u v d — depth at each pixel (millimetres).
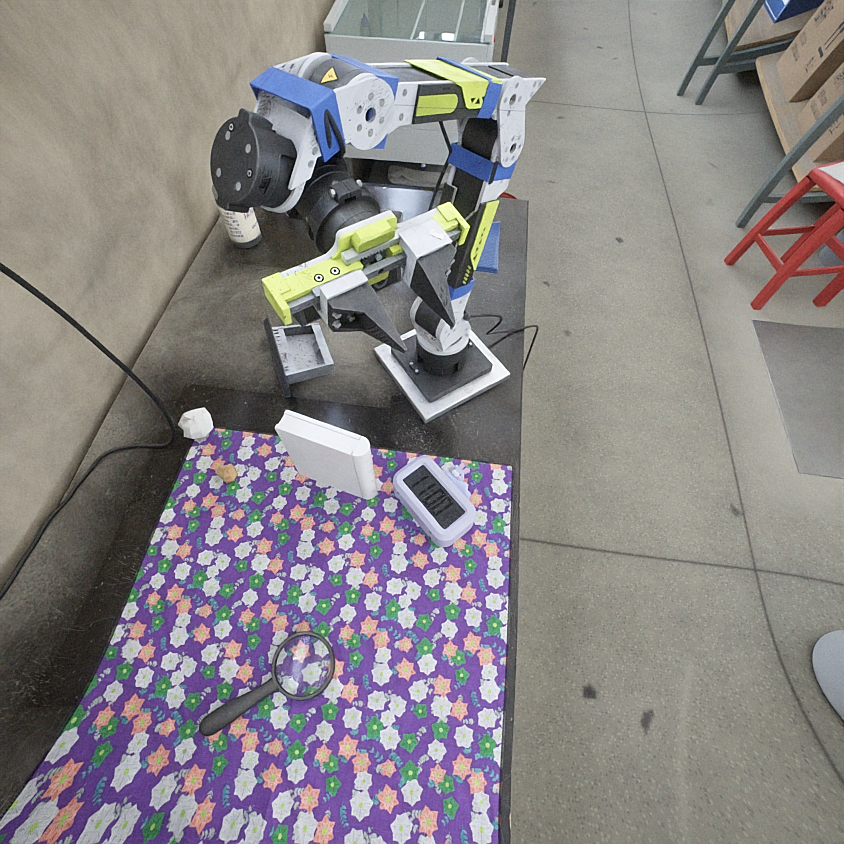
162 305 972
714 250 2266
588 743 1221
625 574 1456
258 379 858
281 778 548
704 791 1183
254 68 1204
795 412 1768
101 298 794
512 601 660
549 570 1461
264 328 897
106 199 773
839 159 2300
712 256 2242
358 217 370
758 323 2008
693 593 1424
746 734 1242
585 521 1544
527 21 3740
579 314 2029
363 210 374
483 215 590
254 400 833
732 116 2937
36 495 710
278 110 358
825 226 1760
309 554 690
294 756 560
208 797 541
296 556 689
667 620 1384
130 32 811
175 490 741
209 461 768
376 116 370
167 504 729
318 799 539
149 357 883
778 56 2824
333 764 556
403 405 830
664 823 1152
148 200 877
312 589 665
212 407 825
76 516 718
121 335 859
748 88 3087
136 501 732
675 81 3194
